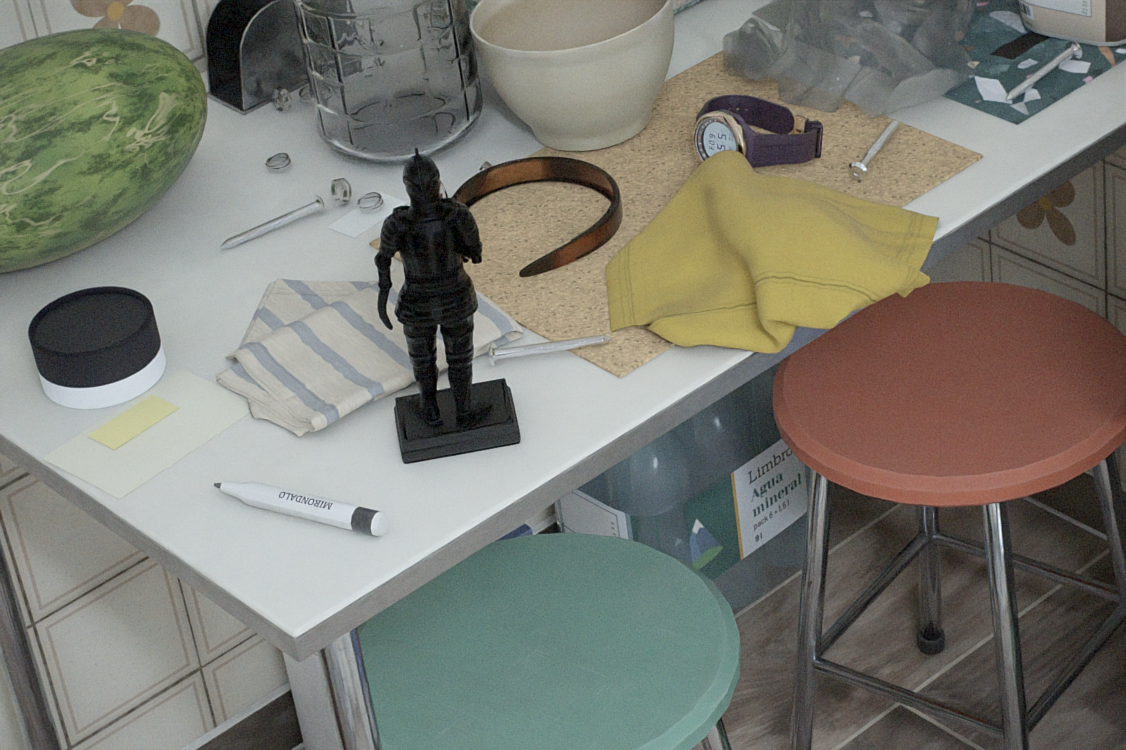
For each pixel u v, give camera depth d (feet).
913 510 10.031
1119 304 9.221
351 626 6.032
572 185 7.284
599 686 7.189
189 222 7.385
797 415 8.045
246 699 9.200
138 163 7.124
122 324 6.744
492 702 7.189
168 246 7.298
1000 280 9.618
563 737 7.047
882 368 8.183
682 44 7.856
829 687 9.316
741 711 9.271
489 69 7.322
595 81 7.192
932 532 9.009
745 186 6.852
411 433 6.380
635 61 7.210
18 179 6.954
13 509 8.289
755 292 6.531
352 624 6.032
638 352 6.619
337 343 6.773
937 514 8.972
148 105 7.139
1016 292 8.420
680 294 6.736
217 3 7.841
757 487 9.471
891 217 6.959
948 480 7.723
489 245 7.092
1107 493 8.391
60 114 7.005
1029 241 9.413
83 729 8.781
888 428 7.941
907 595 9.652
